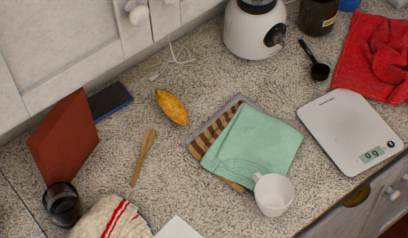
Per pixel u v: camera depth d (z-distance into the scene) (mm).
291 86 1688
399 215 2296
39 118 1637
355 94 1647
